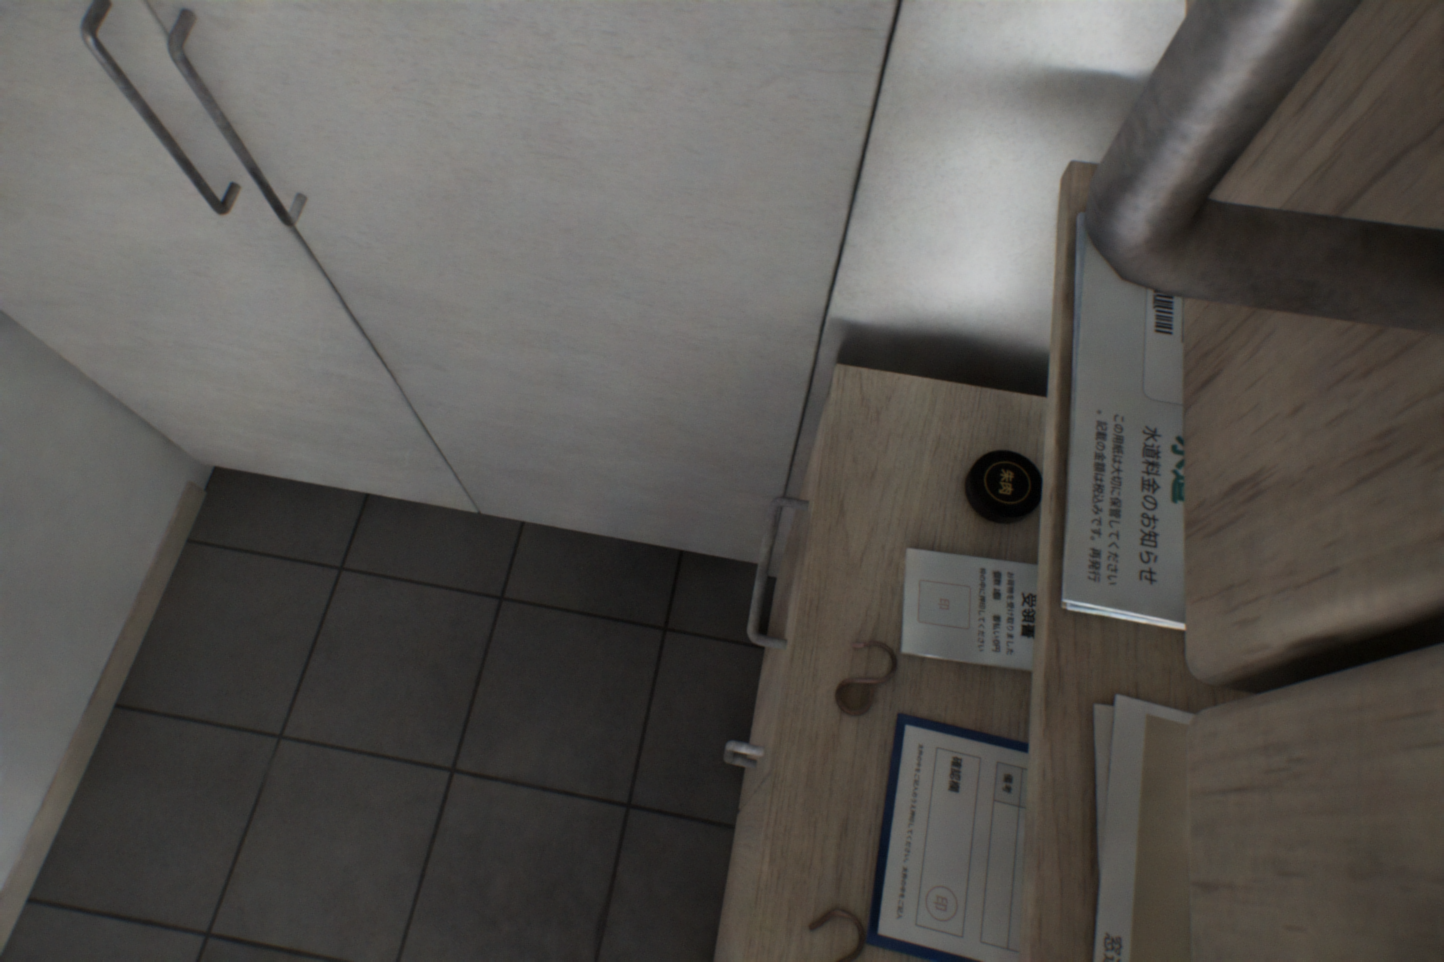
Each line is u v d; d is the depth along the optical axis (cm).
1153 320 51.0
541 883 151.9
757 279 85.5
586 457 134.2
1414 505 9.4
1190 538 13.9
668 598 169.7
